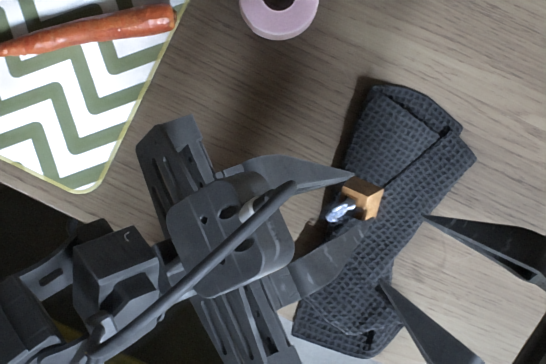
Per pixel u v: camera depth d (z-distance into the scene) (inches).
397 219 37.31
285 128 38.32
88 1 38.56
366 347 37.35
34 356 21.03
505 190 38.20
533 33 38.80
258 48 38.60
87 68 38.31
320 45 38.64
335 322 37.03
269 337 23.58
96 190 38.00
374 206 26.38
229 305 23.39
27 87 38.21
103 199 37.97
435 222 25.25
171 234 20.69
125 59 38.36
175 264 21.19
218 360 73.00
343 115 38.39
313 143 38.27
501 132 38.41
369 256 36.99
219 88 38.43
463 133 38.39
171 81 38.43
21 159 37.94
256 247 19.59
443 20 38.80
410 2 38.85
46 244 73.64
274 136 38.28
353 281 36.77
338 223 37.27
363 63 38.59
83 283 22.15
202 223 20.22
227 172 23.95
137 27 37.47
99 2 38.56
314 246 37.90
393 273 37.85
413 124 37.79
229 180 19.82
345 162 37.65
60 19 38.47
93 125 38.10
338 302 36.89
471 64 38.65
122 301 21.52
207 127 38.28
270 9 37.75
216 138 38.25
